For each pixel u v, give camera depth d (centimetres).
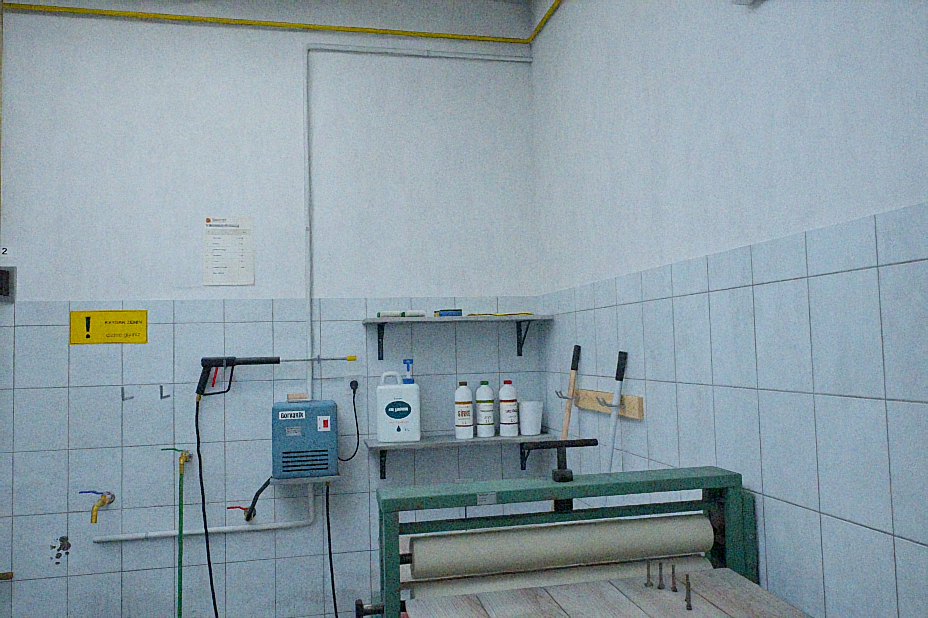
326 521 316.4
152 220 309.4
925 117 129.1
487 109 344.7
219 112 318.1
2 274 288.2
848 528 147.6
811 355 157.7
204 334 310.3
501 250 341.9
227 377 311.2
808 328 158.6
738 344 184.3
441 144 338.8
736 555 174.4
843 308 148.2
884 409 138.0
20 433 292.8
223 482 308.3
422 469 326.8
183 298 310.1
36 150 301.3
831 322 151.6
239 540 308.2
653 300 228.8
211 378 309.8
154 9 314.9
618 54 253.8
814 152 157.2
